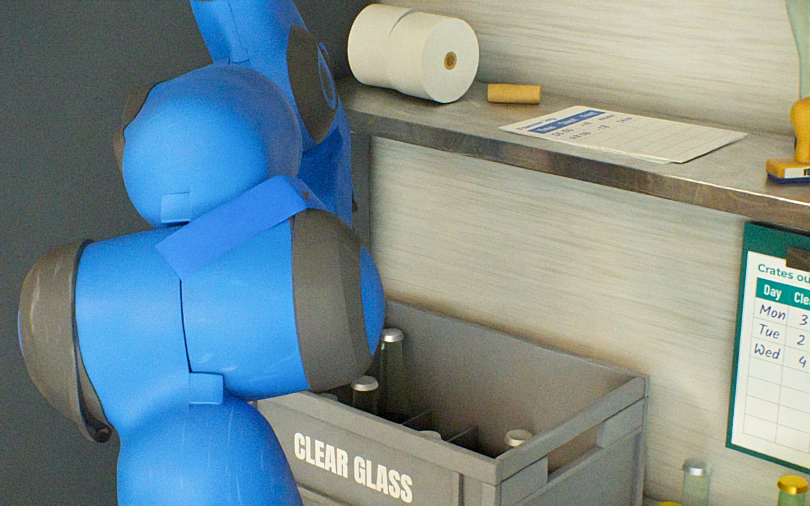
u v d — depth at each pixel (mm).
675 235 1655
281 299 824
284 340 827
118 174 1591
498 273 1844
